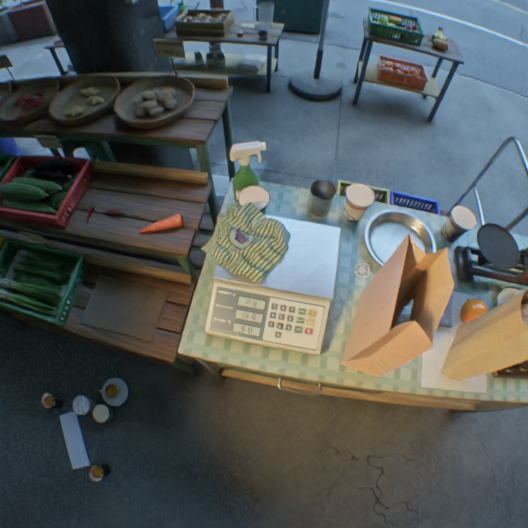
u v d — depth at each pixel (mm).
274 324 792
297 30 3050
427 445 1353
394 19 1969
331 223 996
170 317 1141
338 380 783
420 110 2486
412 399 1264
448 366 758
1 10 3119
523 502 1162
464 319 816
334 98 2504
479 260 888
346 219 1004
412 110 2478
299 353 815
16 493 1176
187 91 1101
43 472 1248
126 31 1017
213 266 925
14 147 2084
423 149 2255
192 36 2180
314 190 1008
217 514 1219
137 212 1108
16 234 1714
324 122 2352
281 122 2341
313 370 795
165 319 1137
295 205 1025
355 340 731
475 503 1195
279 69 2701
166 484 1274
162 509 1218
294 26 3013
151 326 1118
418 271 669
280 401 1468
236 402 1464
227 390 1489
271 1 2795
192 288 1193
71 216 1098
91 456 1311
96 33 1000
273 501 1252
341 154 2194
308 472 1314
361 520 1201
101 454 1319
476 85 2778
